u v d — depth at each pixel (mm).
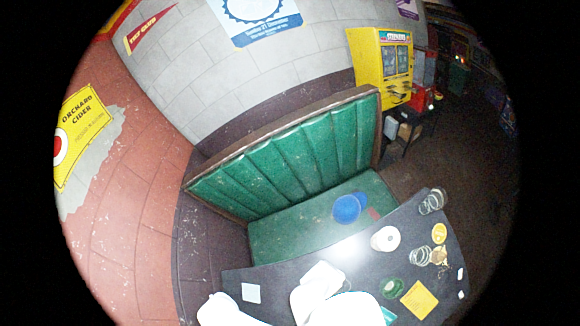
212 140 886
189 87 568
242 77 645
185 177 631
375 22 424
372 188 801
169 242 377
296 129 525
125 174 280
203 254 518
